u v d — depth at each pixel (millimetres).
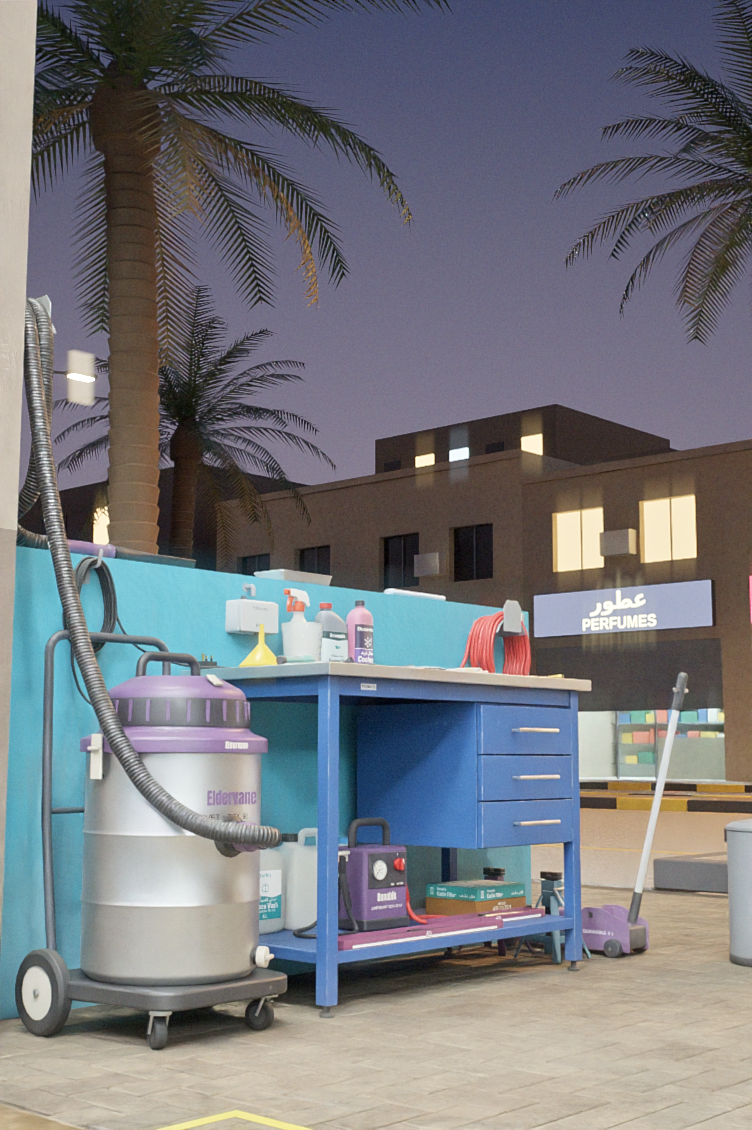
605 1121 2572
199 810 3285
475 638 5004
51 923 3445
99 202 13885
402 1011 3672
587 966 4472
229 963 3287
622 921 4674
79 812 3580
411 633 4825
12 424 3447
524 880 5167
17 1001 3388
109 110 12311
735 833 4553
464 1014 3631
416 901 4721
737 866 4535
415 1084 2857
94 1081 2874
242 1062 3058
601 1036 3351
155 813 3266
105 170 12422
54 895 3682
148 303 12109
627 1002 3820
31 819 3651
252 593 4244
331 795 3646
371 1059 3090
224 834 3150
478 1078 2910
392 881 4118
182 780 3281
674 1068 3010
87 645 3337
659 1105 2691
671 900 6533
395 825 4314
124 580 3942
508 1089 2818
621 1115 2616
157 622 4015
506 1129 2513
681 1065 3039
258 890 3436
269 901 3982
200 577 4149
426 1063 3053
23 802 3638
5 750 3350
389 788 4345
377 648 4691
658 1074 2954
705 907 6248
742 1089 2822
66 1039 3297
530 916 4380
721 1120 2580
